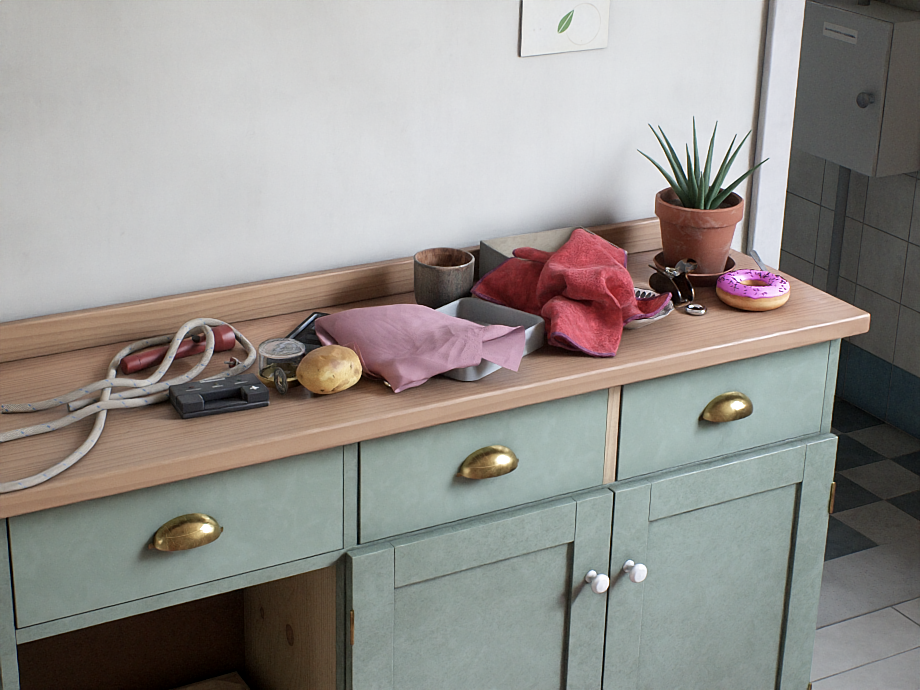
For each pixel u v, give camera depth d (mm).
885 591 3395
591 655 2472
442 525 2282
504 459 2266
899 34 3721
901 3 3858
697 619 2566
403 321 2288
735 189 2788
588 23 2534
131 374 2221
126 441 2038
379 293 2493
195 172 2308
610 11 2551
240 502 2109
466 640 2353
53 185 2216
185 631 2540
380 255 2496
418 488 2238
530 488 2333
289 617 2421
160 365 2212
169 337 2311
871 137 3804
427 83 2438
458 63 2452
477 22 2445
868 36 3760
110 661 2493
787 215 4317
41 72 2158
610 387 2295
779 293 2475
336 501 2180
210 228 2347
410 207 2494
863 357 4161
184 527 2062
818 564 2648
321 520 2179
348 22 2345
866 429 4097
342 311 2315
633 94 2623
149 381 2175
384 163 2447
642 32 2592
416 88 2432
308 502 2159
